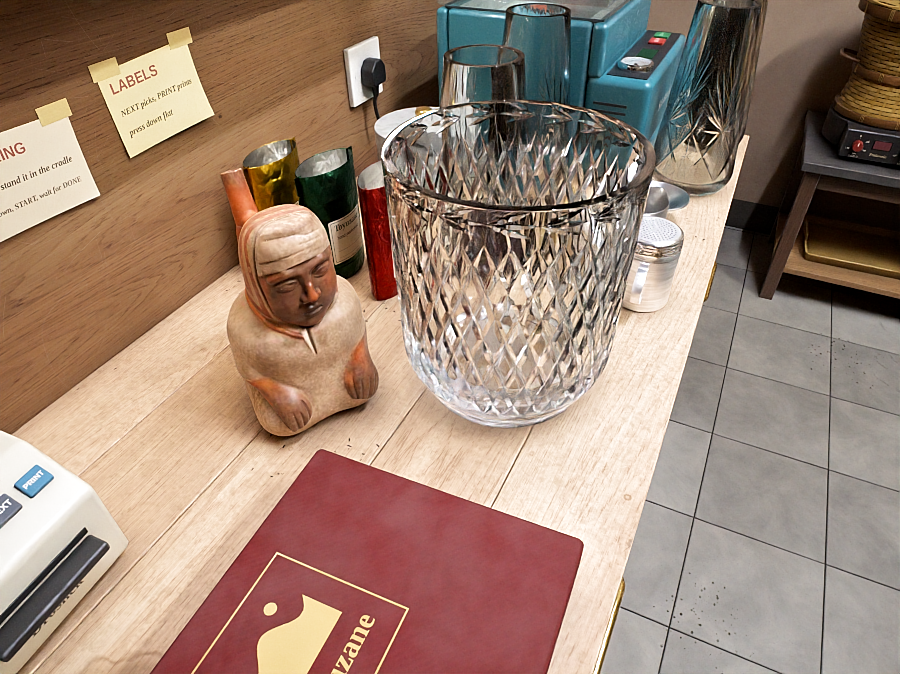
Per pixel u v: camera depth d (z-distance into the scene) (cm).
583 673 41.6
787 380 183.3
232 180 54.7
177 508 52.4
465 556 42.7
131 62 59.7
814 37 202.1
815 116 210.1
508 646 37.9
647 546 141.9
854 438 165.4
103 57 57.0
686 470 158.5
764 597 131.7
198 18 65.3
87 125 57.5
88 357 64.8
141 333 70.4
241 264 50.0
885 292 194.8
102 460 56.6
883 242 215.8
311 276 49.8
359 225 78.0
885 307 210.2
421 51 109.4
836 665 120.2
